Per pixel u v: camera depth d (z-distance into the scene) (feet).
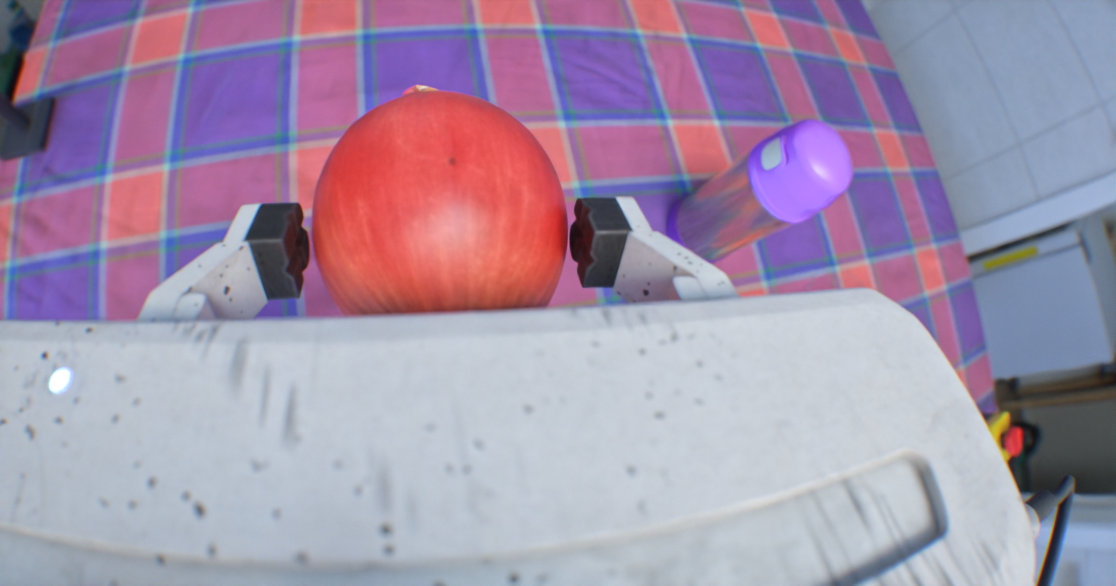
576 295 1.393
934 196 2.088
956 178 3.454
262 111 1.258
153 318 0.233
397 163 0.325
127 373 0.177
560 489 0.180
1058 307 3.281
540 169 0.379
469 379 0.213
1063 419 5.459
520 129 0.391
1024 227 2.850
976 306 2.009
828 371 0.243
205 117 1.201
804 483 0.190
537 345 0.233
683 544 0.174
